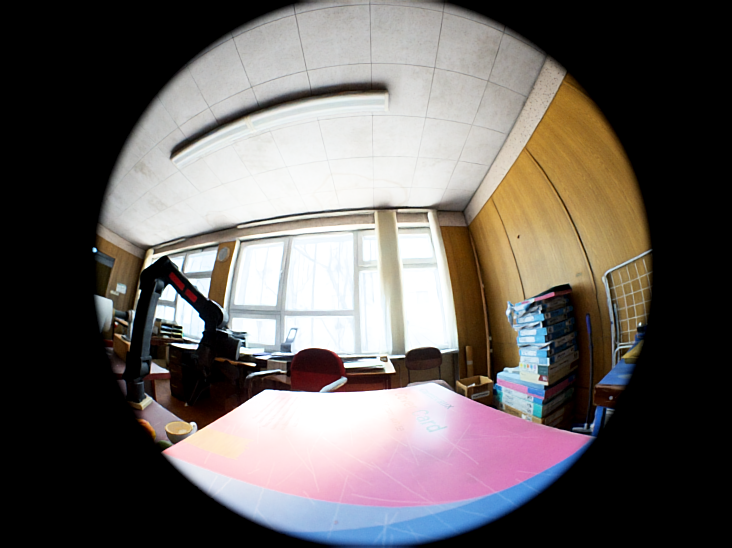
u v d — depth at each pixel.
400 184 2.187
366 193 2.334
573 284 0.880
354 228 2.724
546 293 0.917
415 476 0.072
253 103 0.953
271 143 1.416
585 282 0.762
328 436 0.133
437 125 1.360
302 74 0.829
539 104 0.742
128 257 2.056
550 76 0.460
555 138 0.766
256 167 1.660
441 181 2.115
